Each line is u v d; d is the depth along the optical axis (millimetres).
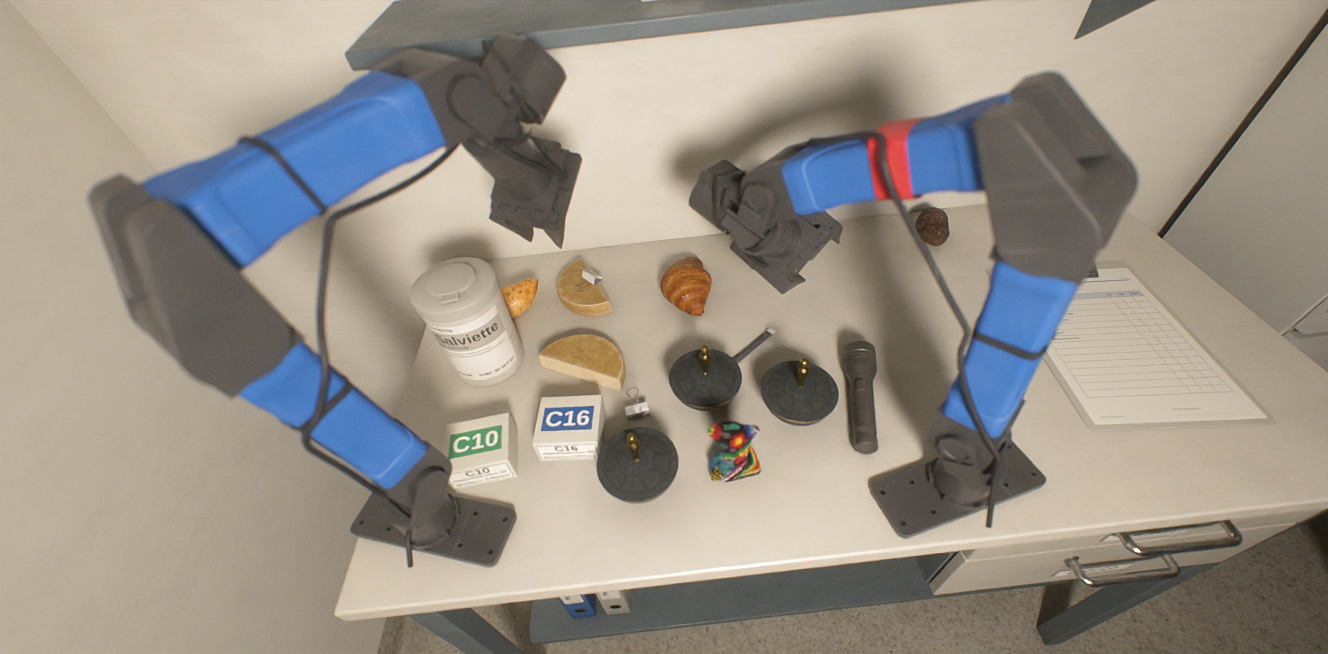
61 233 689
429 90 403
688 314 871
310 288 1032
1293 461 623
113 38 700
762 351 803
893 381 746
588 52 762
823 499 635
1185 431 660
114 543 710
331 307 1072
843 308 853
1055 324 423
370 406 480
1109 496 611
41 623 621
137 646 724
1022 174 346
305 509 1076
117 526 716
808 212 510
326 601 1107
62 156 701
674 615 1197
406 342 1164
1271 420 658
